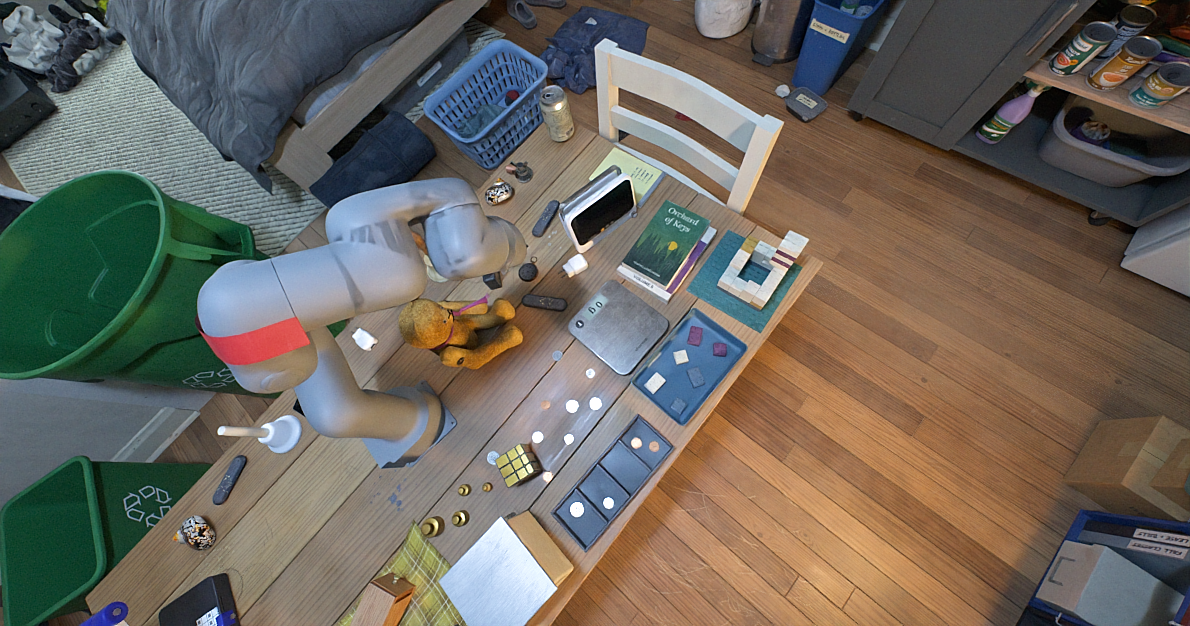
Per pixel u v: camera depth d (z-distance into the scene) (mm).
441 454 829
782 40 1812
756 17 2029
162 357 1191
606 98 922
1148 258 1306
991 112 1528
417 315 714
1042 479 1260
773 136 713
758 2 2039
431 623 733
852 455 1360
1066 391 1323
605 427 796
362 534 803
